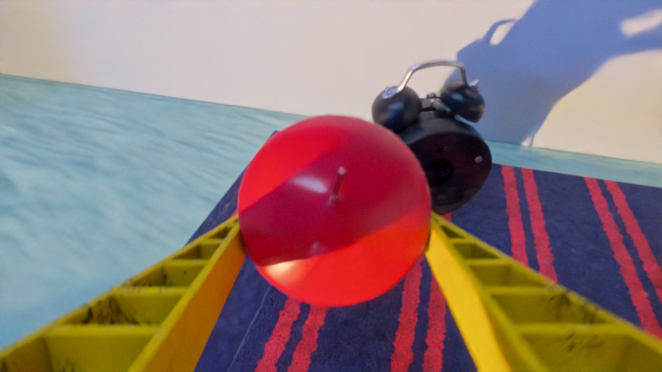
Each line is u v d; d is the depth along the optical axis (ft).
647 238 1.007
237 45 1.456
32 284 0.896
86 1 1.516
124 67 1.661
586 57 1.169
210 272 0.332
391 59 1.331
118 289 0.302
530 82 1.255
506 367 0.246
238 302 0.845
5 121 1.508
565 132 1.322
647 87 1.173
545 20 1.140
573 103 1.258
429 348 0.764
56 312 0.837
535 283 0.319
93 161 1.294
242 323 0.805
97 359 0.254
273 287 0.878
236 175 1.236
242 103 1.609
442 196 0.993
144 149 1.355
